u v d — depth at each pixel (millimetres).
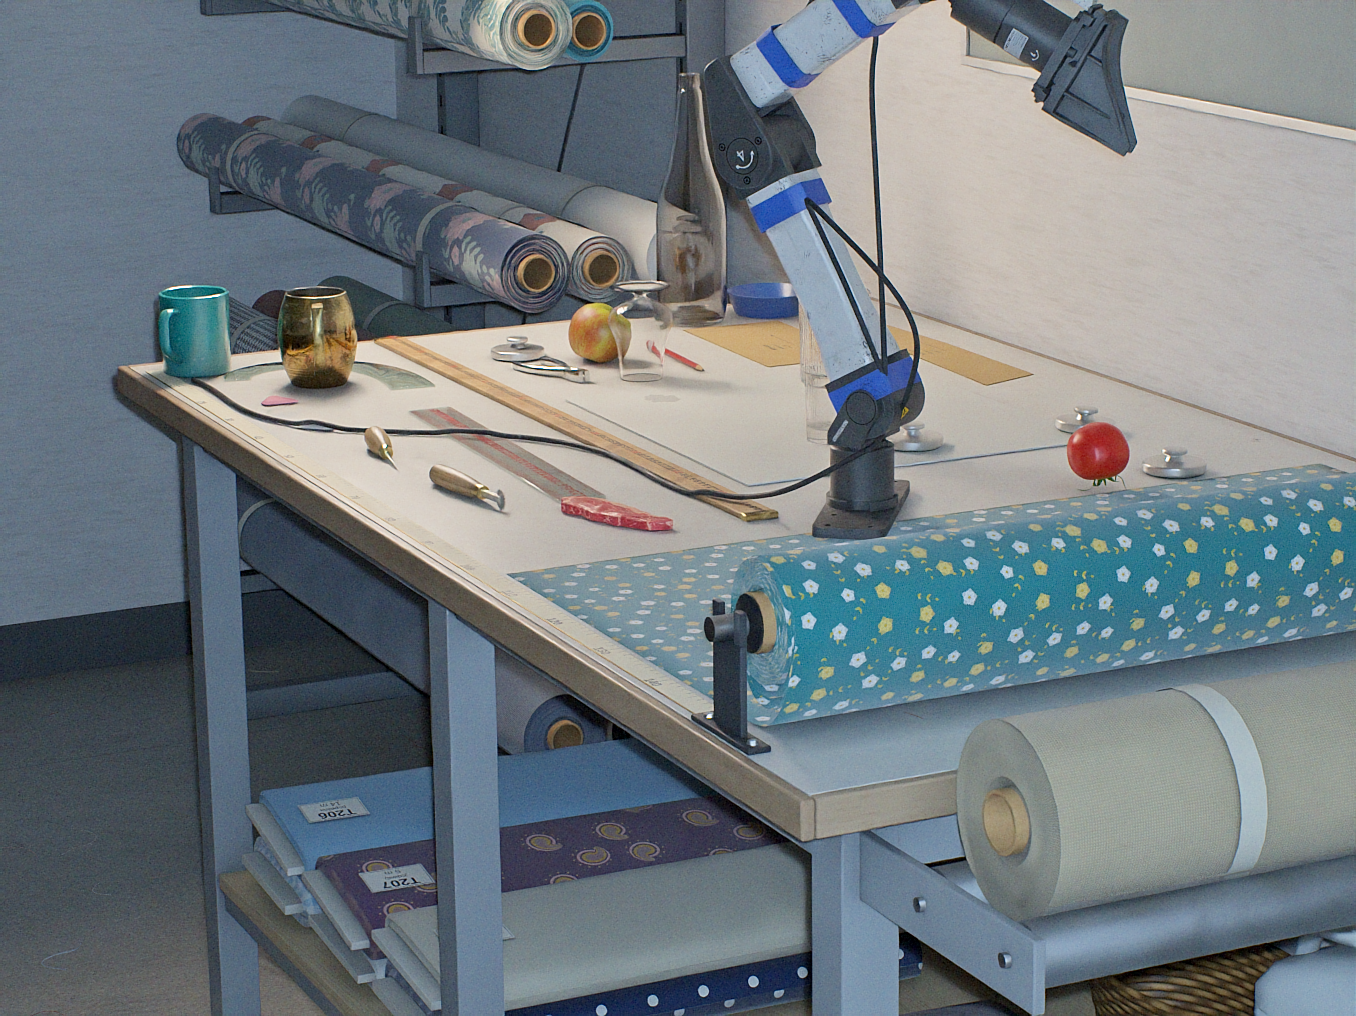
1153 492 3265
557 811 3945
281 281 5825
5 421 5663
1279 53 3437
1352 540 2693
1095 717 2341
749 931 3554
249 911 3923
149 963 4489
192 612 3979
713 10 4589
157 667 5829
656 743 2616
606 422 3605
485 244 4340
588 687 2729
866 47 4264
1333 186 3400
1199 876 2357
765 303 4154
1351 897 2388
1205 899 2345
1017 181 3964
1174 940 2325
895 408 3122
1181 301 3677
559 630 2824
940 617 2534
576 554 3068
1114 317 3805
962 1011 3477
